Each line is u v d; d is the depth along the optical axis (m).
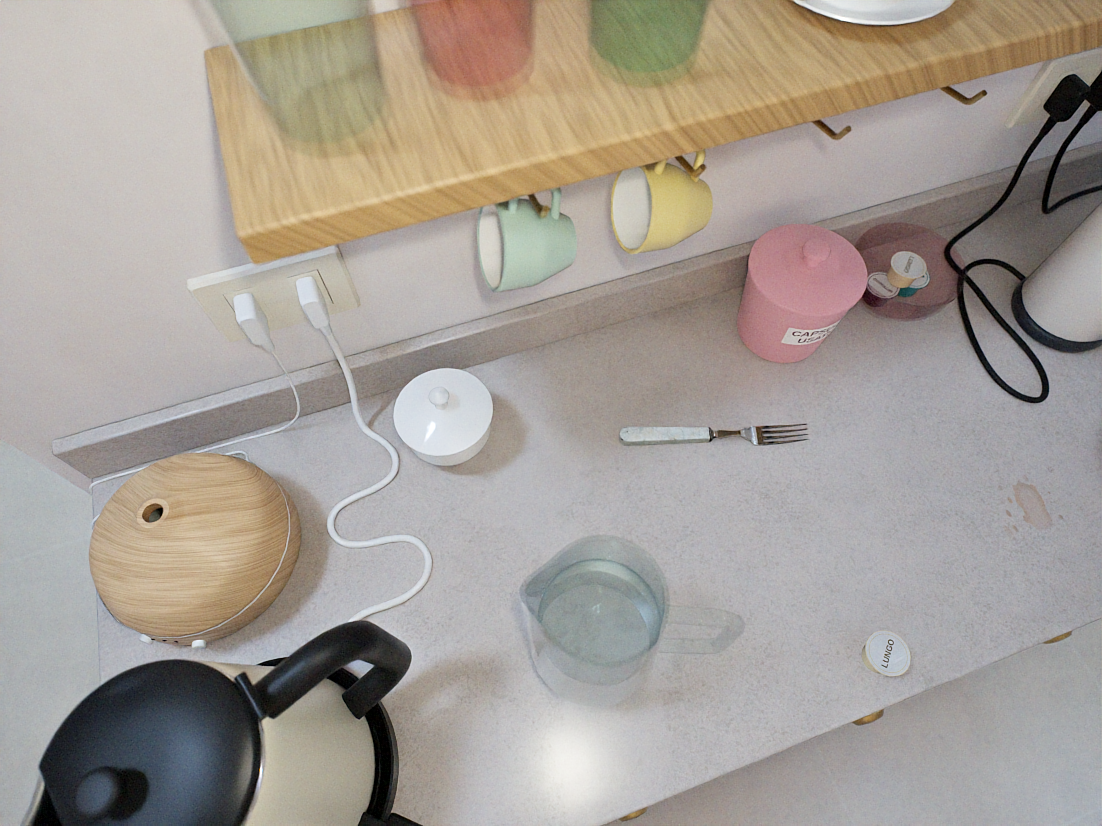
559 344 0.754
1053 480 0.678
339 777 0.466
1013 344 0.753
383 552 0.646
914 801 1.317
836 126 0.638
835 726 0.575
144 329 0.562
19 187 0.429
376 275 0.600
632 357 0.746
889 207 0.767
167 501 0.539
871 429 0.705
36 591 1.509
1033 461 0.687
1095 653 1.442
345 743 0.485
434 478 0.681
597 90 0.377
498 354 0.738
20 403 0.585
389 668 0.495
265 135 0.361
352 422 0.710
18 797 1.324
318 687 0.504
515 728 0.575
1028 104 0.695
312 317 0.566
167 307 0.551
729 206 0.685
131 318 0.548
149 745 0.367
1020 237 0.825
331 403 0.710
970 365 0.740
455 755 0.565
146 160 0.442
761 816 1.306
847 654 0.602
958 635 0.609
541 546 0.648
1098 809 1.310
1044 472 0.682
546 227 0.442
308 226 0.339
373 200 0.340
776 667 0.597
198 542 0.540
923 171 0.748
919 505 0.666
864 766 1.345
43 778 0.366
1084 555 0.642
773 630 0.611
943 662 0.598
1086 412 0.713
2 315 0.504
